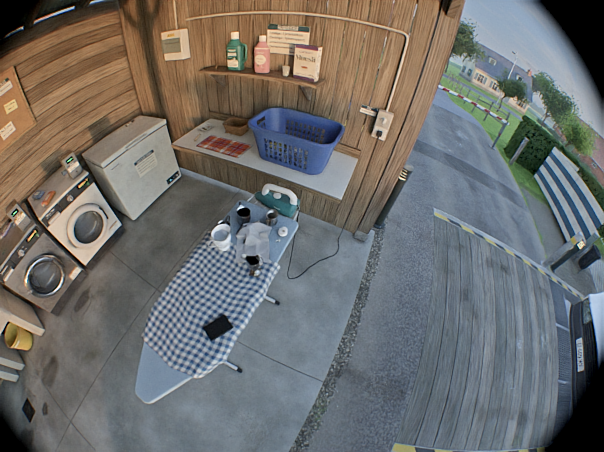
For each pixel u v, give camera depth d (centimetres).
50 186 132.2
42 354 113.4
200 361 73.8
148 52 153.1
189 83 168.6
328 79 125.4
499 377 128.0
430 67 90.5
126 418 105.0
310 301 181.9
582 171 282.2
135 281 178.6
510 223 264.0
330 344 160.0
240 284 95.7
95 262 181.0
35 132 110.7
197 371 71.0
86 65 126.8
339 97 131.9
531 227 265.2
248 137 168.0
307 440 113.5
